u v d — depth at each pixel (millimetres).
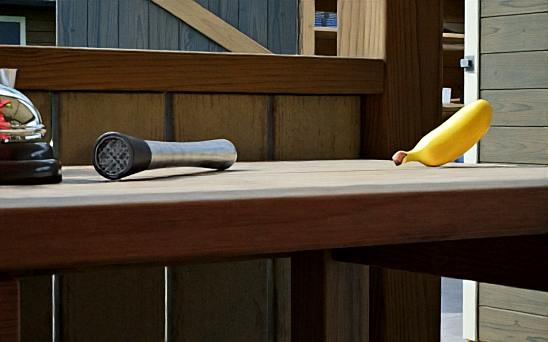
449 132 1165
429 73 1495
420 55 1486
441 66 1505
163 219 695
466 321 5171
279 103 1419
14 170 858
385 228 783
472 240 1153
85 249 669
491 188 834
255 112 1401
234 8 5966
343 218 764
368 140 1483
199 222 708
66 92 1274
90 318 1296
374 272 1479
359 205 771
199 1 5929
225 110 1380
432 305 1509
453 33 7522
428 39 1492
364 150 1489
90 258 671
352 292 1338
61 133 1272
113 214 677
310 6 6095
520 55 4925
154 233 692
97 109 1293
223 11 5955
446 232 811
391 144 1466
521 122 4928
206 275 1372
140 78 1280
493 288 5067
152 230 691
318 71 1404
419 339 1499
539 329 4875
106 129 1300
